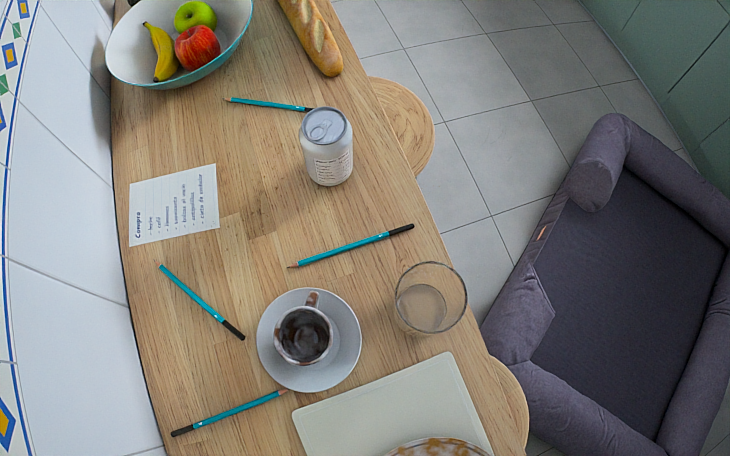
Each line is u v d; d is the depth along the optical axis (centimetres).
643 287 136.0
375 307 53.6
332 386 48.8
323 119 49.5
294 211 57.7
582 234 142.4
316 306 50.3
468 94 175.5
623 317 132.4
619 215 145.2
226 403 49.3
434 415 48.7
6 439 21.7
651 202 147.4
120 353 46.3
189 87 64.9
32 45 39.1
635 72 185.6
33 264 33.6
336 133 48.9
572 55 186.9
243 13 63.3
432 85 176.6
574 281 136.7
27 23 37.8
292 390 50.1
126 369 46.3
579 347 129.3
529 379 111.2
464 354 51.8
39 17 41.1
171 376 50.1
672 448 105.1
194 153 60.6
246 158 60.3
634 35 168.8
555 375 126.4
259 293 54.0
